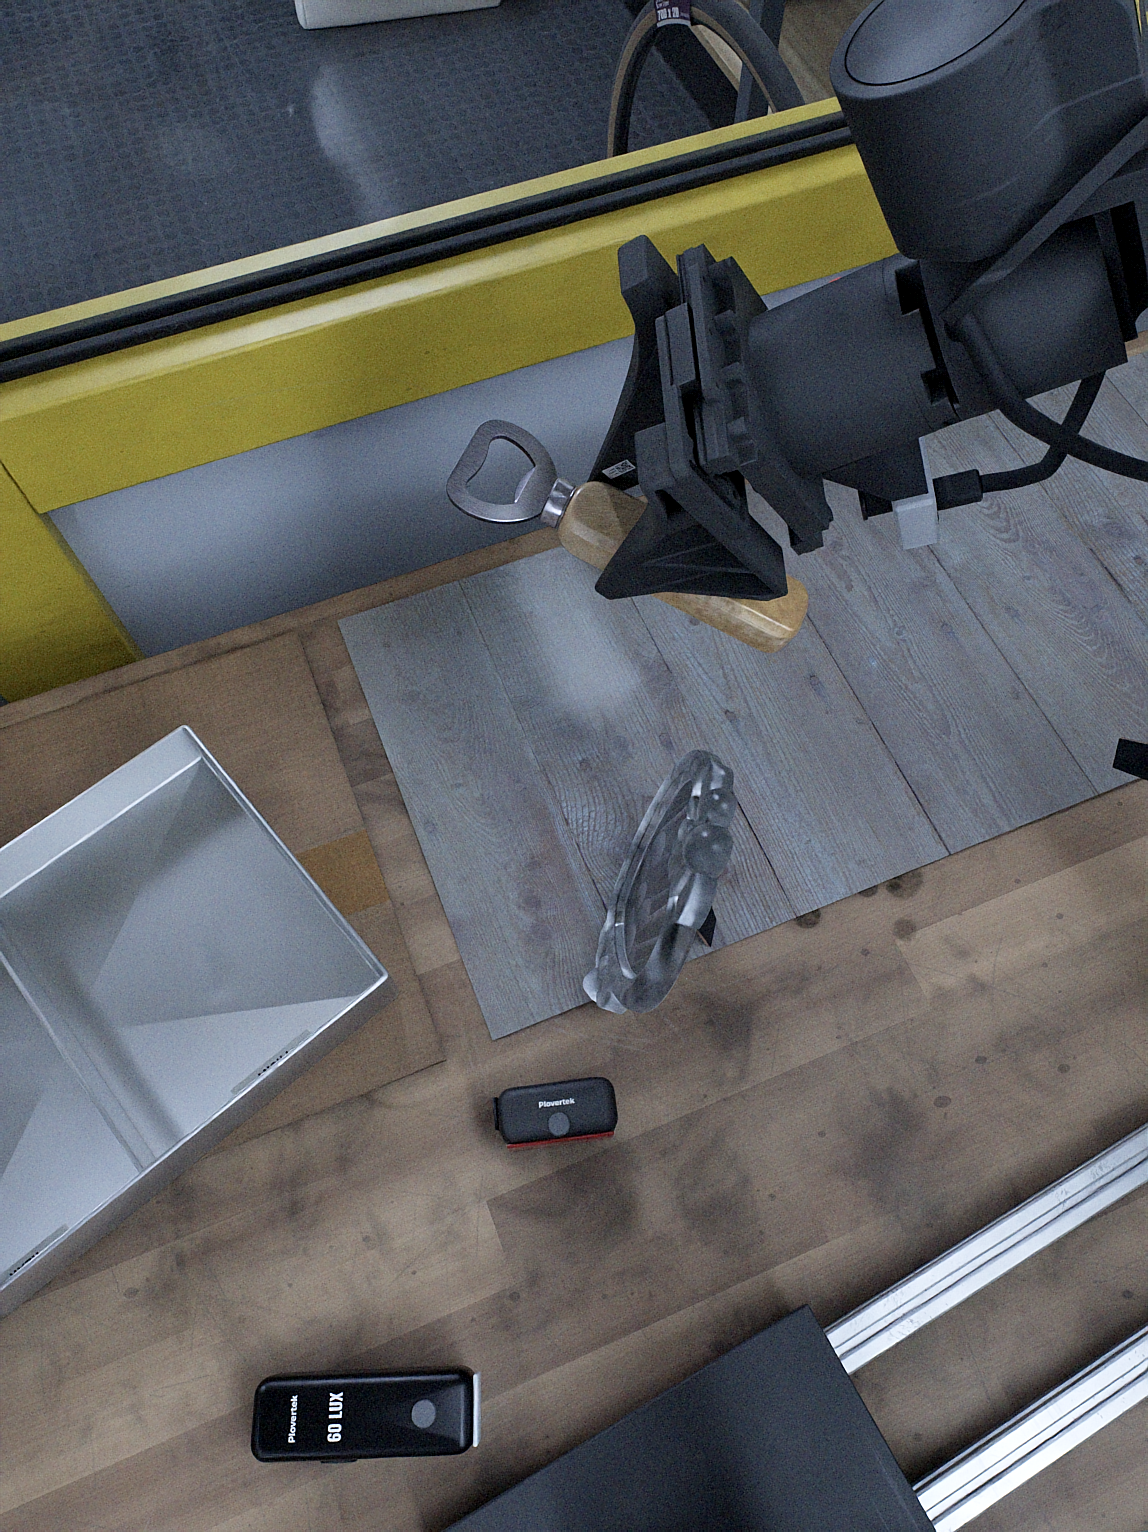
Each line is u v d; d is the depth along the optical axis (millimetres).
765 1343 508
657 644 706
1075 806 656
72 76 2261
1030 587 724
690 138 714
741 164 690
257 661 698
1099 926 623
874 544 740
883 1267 546
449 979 611
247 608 869
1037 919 625
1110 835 647
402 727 680
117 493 719
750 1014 602
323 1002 597
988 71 256
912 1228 554
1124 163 266
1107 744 672
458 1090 585
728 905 628
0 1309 520
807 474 372
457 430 790
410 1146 572
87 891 626
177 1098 575
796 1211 558
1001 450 776
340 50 2295
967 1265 531
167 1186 564
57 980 603
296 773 663
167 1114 572
